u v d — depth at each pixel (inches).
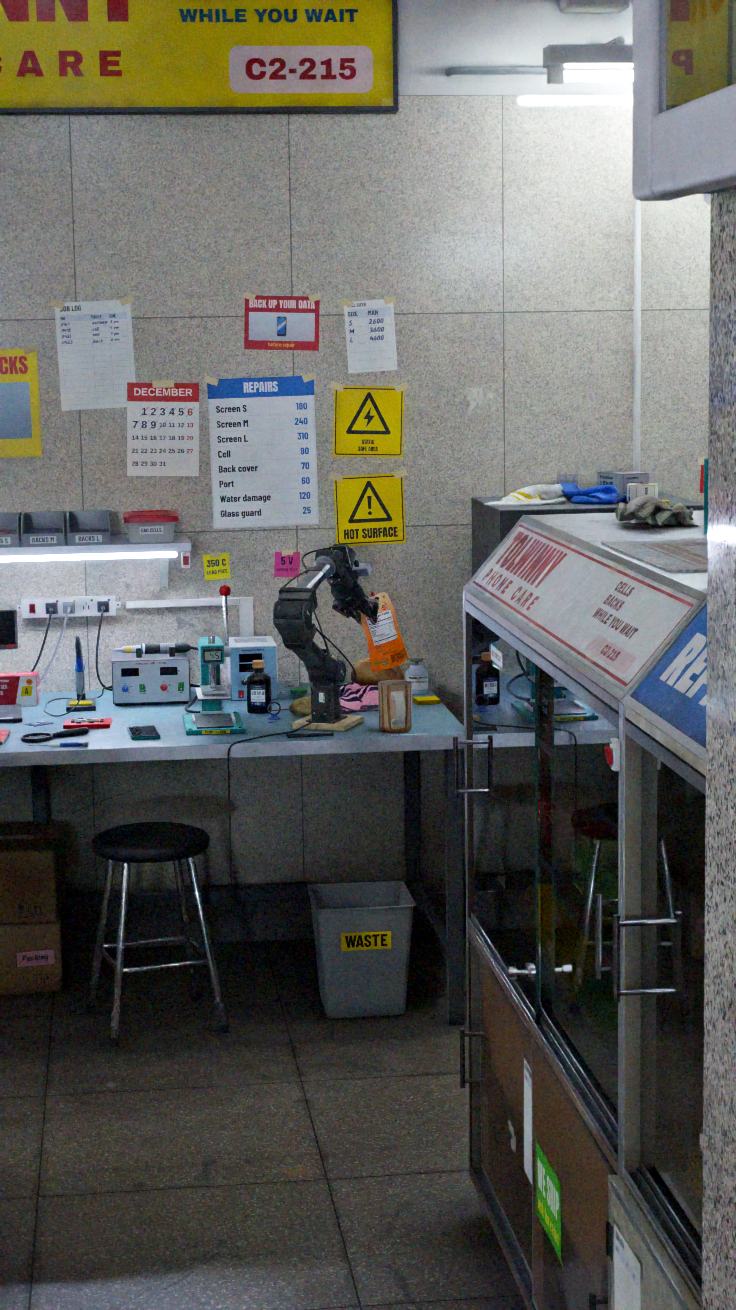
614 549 137.61
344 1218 170.15
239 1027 217.17
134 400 237.31
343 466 241.12
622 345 242.79
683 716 104.69
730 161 45.96
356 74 232.69
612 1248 117.57
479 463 242.86
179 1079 202.36
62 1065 206.76
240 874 246.60
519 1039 152.21
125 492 238.73
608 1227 118.16
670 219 241.34
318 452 240.57
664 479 245.60
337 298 238.32
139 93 230.35
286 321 238.00
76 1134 188.90
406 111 236.22
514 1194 156.27
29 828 236.49
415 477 242.25
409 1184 176.69
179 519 239.86
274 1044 211.84
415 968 236.19
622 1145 117.39
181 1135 188.27
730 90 45.85
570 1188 133.06
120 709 228.18
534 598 144.35
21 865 226.87
